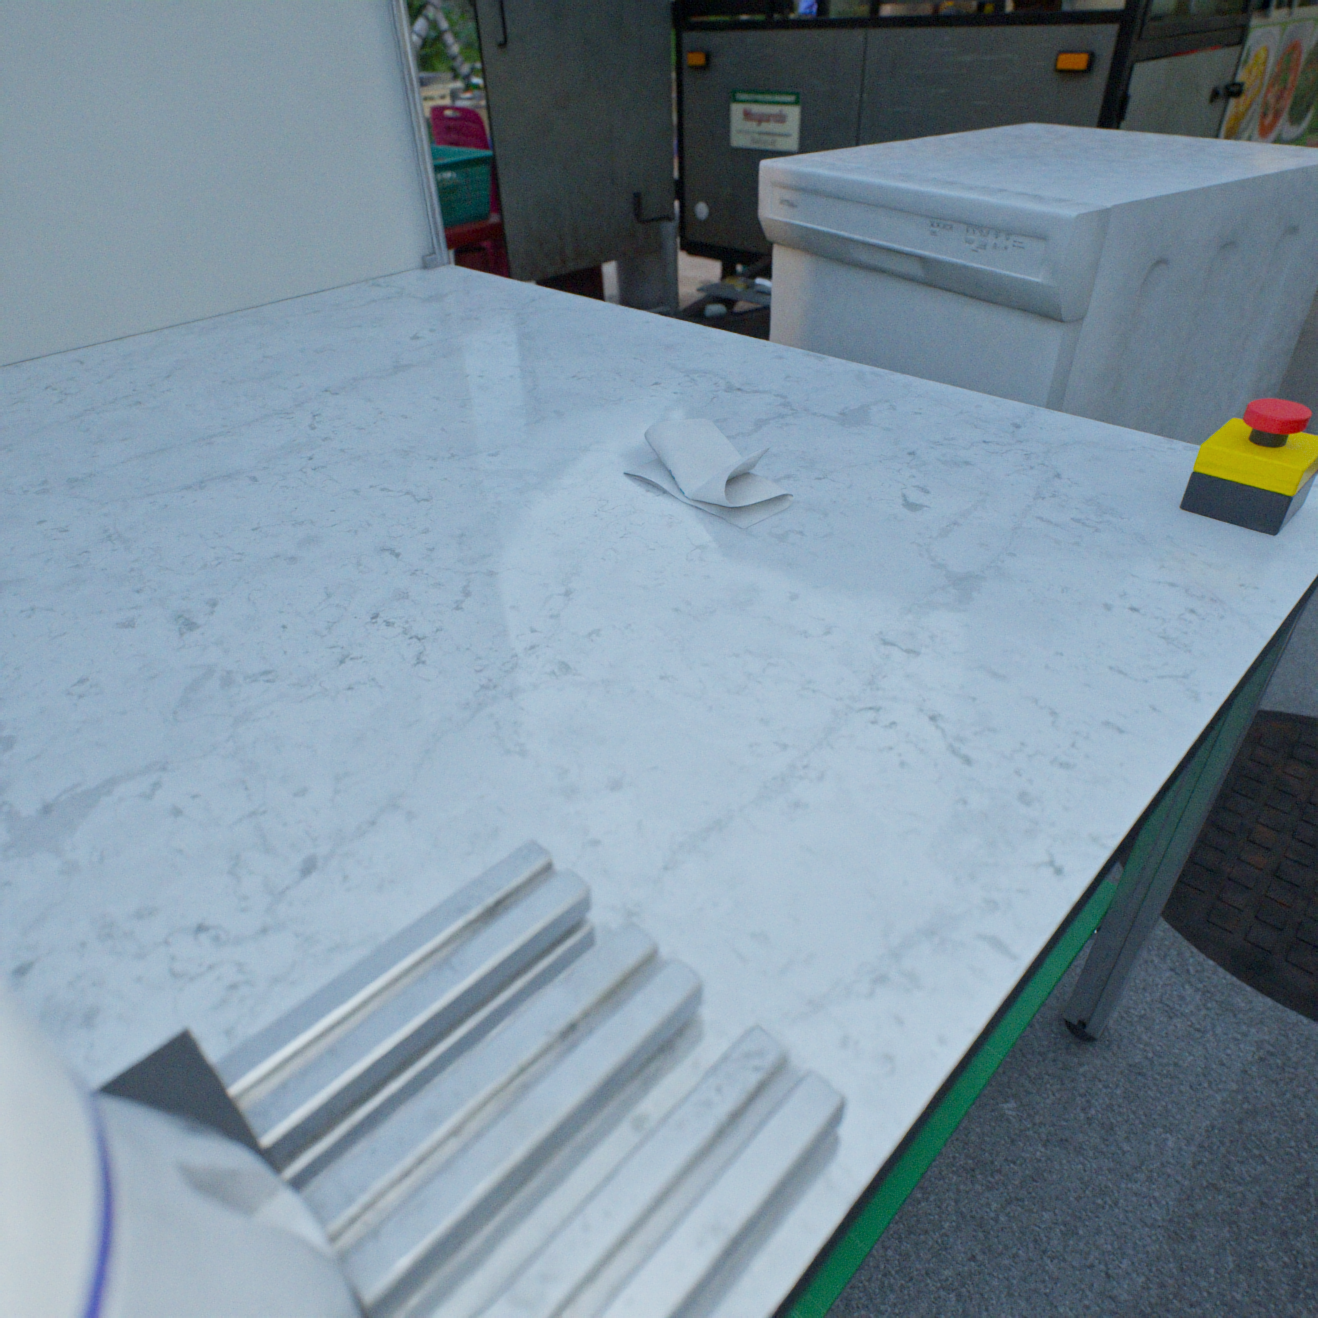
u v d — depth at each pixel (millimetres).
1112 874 1344
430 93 4874
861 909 399
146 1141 204
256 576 659
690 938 391
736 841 434
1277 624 562
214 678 559
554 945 371
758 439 828
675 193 3448
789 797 457
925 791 457
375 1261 258
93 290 1133
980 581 616
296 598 632
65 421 935
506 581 640
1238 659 535
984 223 1136
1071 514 688
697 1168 282
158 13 1068
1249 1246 945
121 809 468
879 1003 362
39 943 402
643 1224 269
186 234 1181
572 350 1062
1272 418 629
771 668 545
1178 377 1319
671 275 2653
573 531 697
